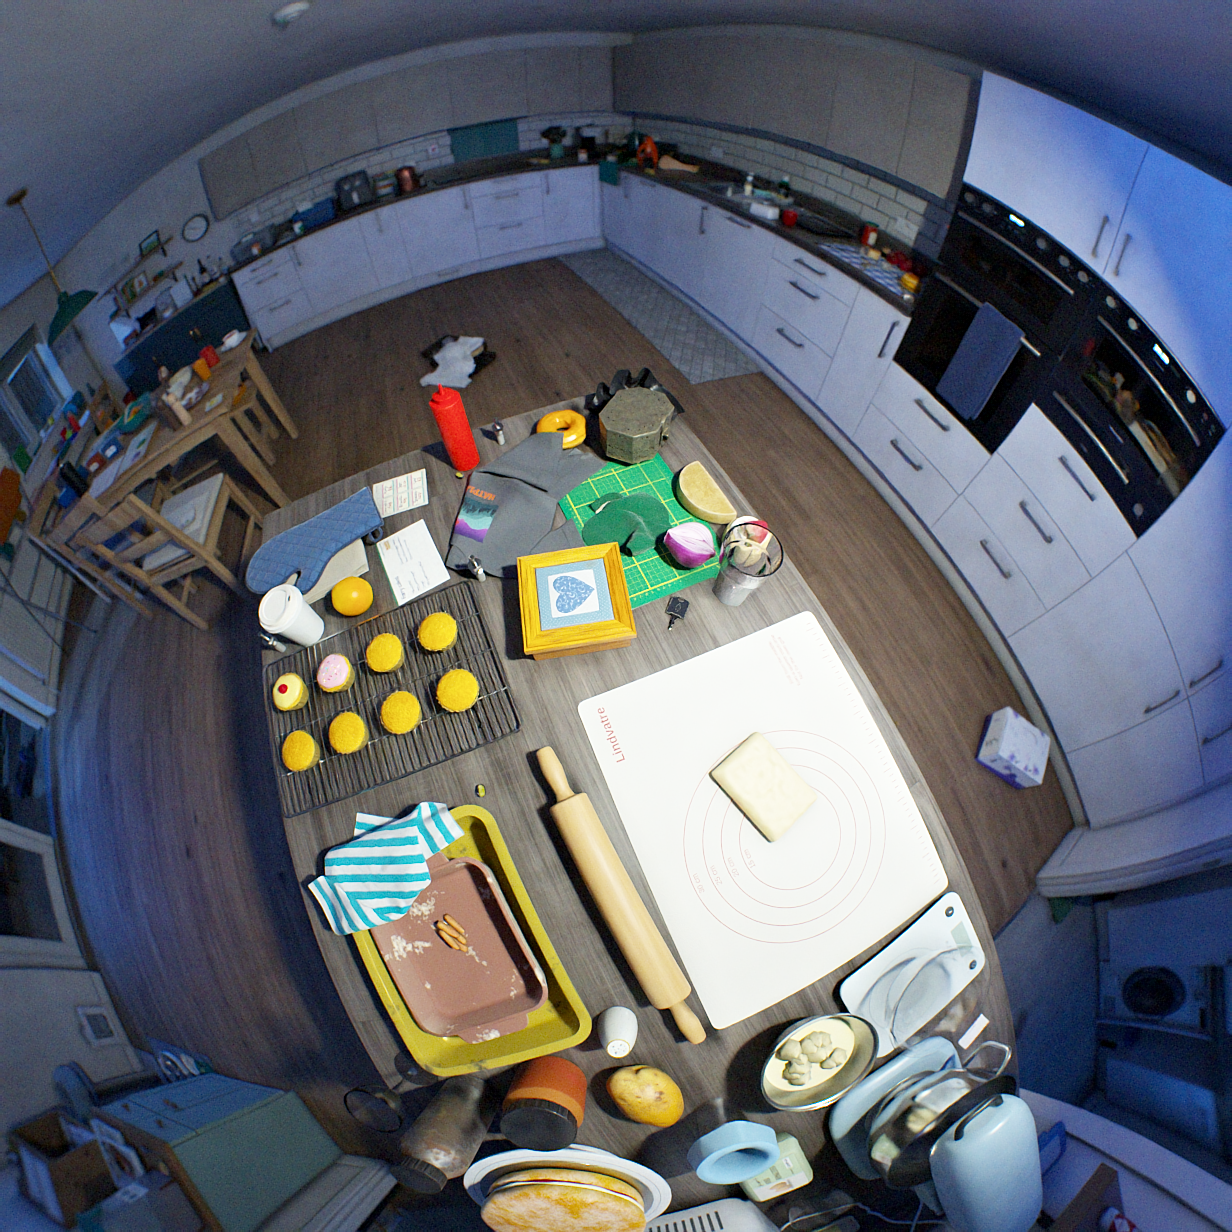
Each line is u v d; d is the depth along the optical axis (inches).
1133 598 31.84
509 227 113.33
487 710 23.99
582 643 23.37
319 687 24.44
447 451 30.84
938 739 56.13
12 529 41.39
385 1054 14.50
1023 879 43.81
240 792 52.51
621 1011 16.18
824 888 19.16
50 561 60.90
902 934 16.92
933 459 60.39
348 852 17.99
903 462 66.82
